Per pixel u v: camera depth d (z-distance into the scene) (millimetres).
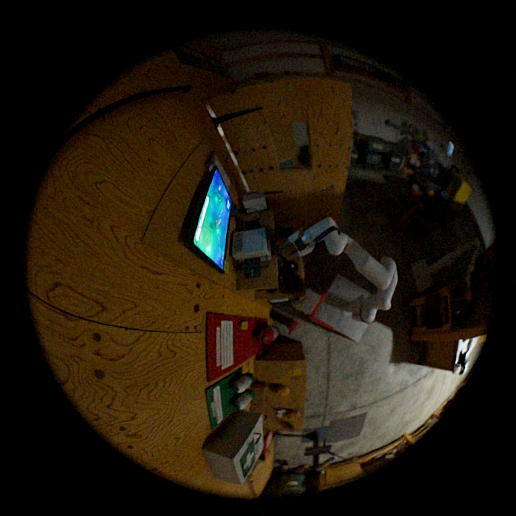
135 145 195
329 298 1072
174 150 364
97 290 148
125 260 231
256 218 982
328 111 474
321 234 529
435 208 1167
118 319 186
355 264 523
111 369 116
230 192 878
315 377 1426
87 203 113
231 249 824
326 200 1279
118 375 125
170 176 372
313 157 874
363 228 2026
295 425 608
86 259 127
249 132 750
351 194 2342
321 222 527
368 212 2102
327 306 1053
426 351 830
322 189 1163
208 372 429
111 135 98
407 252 1620
